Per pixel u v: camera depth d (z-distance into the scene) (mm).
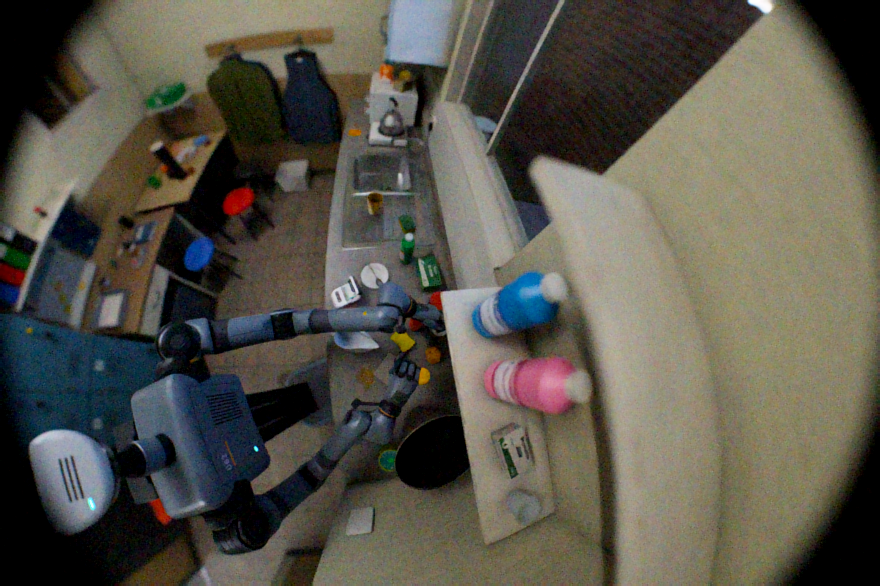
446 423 707
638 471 77
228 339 376
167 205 856
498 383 361
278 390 844
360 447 672
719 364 128
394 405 511
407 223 1022
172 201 860
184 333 285
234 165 1553
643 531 63
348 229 963
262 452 363
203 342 317
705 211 136
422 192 1152
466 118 827
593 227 132
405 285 943
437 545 320
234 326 396
